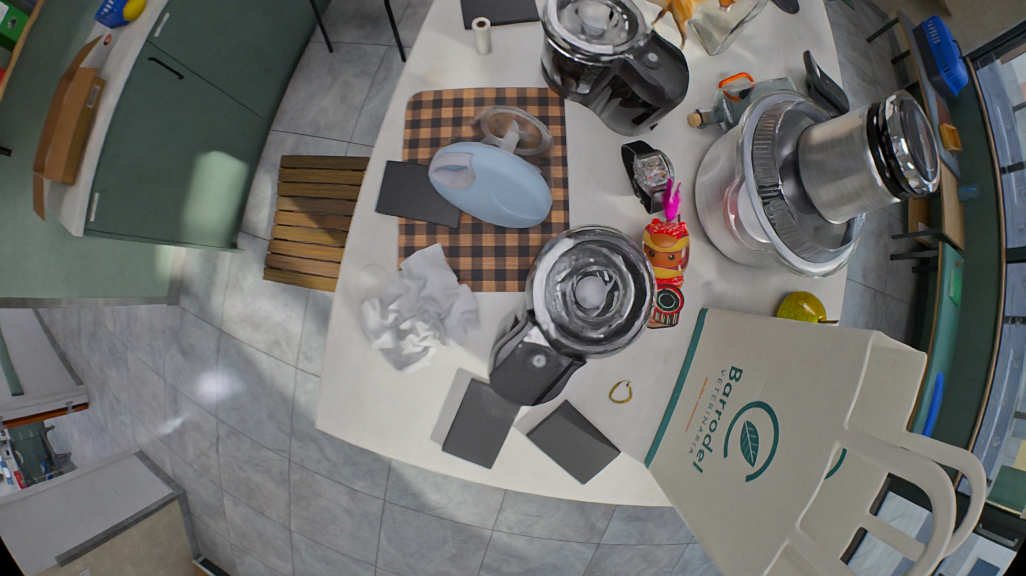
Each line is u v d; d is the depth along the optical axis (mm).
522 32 450
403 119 440
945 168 927
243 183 1254
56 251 541
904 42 1307
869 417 192
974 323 765
